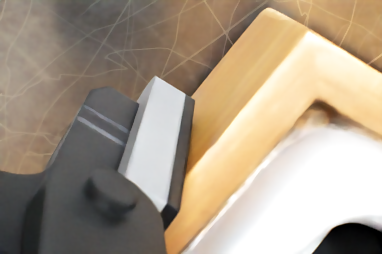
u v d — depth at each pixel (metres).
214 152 0.093
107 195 0.067
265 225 0.086
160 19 0.123
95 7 0.120
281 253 0.086
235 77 0.105
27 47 0.122
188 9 0.122
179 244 0.101
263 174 0.096
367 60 0.133
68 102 0.129
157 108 0.099
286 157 0.093
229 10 0.124
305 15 0.126
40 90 0.127
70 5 0.119
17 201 0.071
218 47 0.127
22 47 0.122
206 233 0.102
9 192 0.071
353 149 0.088
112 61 0.126
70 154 0.084
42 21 0.120
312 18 0.127
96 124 0.094
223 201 0.098
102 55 0.125
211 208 0.099
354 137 0.094
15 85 0.126
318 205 0.083
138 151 0.085
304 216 0.084
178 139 0.094
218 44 0.127
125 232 0.067
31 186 0.074
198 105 0.117
